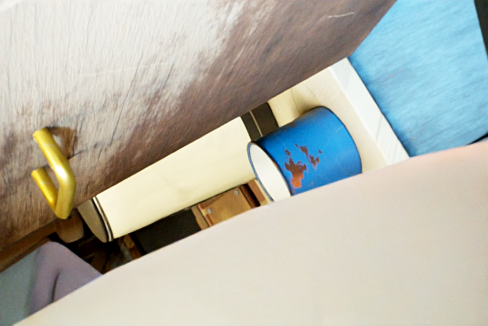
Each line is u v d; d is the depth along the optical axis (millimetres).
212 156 1425
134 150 1013
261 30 853
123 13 626
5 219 976
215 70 893
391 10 1240
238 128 1426
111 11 611
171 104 920
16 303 77
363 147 1234
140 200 1417
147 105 874
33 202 976
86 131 841
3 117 684
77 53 648
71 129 809
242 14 776
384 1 1014
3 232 1026
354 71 1213
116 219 1418
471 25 1250
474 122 1229
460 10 1252
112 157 987
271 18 834
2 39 556
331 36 1030
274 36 897
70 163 913
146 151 1050
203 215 2259
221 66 892
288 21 875
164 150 1098
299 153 1232
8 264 2353
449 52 1240
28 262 79
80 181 1007
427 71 1233
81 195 1074
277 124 1434
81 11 584
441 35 1243
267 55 951
